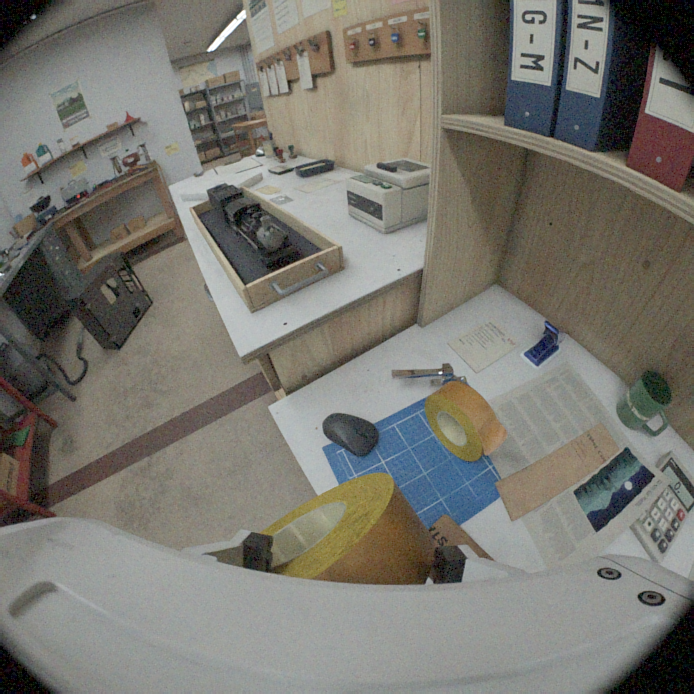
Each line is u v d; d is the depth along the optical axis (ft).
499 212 1.731
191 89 15.844
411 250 1.923
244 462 4.116
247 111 20.039
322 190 2.921
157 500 3.760
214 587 0.184
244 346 1.502
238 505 3.680
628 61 0.427
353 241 2.081
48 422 4.623
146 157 7.685
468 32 0.793
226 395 4.971
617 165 0.563
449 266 1.802
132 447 4.410
